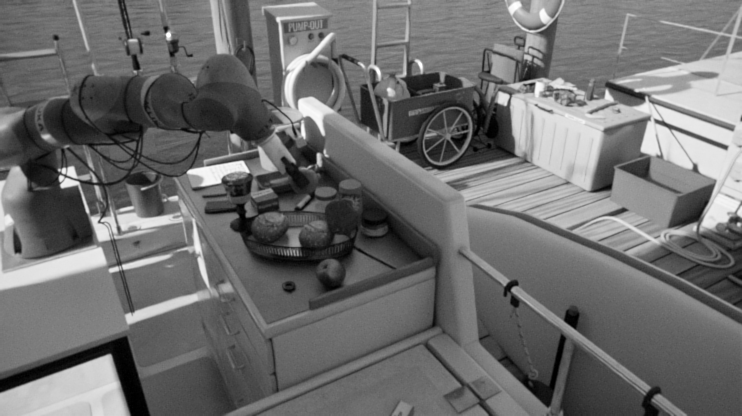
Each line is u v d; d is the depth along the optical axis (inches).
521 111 158.73
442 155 157.22
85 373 90.68
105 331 57.01
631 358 63.30
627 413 65.92
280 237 62.79
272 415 51.61
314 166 79.28
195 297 107.91
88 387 88.08
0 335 56.50
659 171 142.67
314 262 59.64
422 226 60.64
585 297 67.26
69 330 57.14
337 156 75.95
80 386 88.26
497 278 52.74
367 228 63.39
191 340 97.42
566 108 147.32
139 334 98.77
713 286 110.86
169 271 115.43
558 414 50.33
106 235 116.72
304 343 54.01
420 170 61.53
